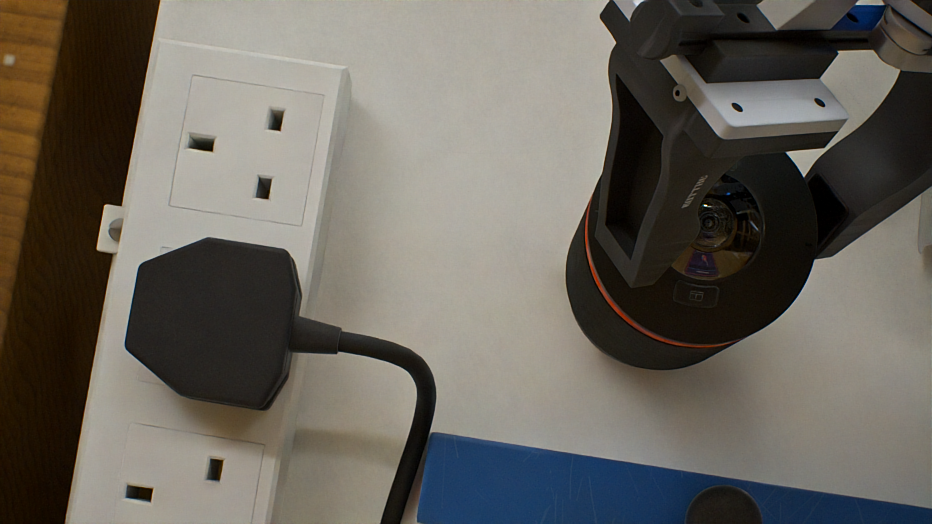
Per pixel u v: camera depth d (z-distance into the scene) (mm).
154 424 539
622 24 390
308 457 572
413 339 577
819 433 572
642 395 574
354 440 572
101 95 740
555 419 573
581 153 584
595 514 555
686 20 363
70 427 779
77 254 742
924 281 578
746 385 574
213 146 566
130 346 521
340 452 572
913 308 577
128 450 538
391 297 578
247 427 539
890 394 574
